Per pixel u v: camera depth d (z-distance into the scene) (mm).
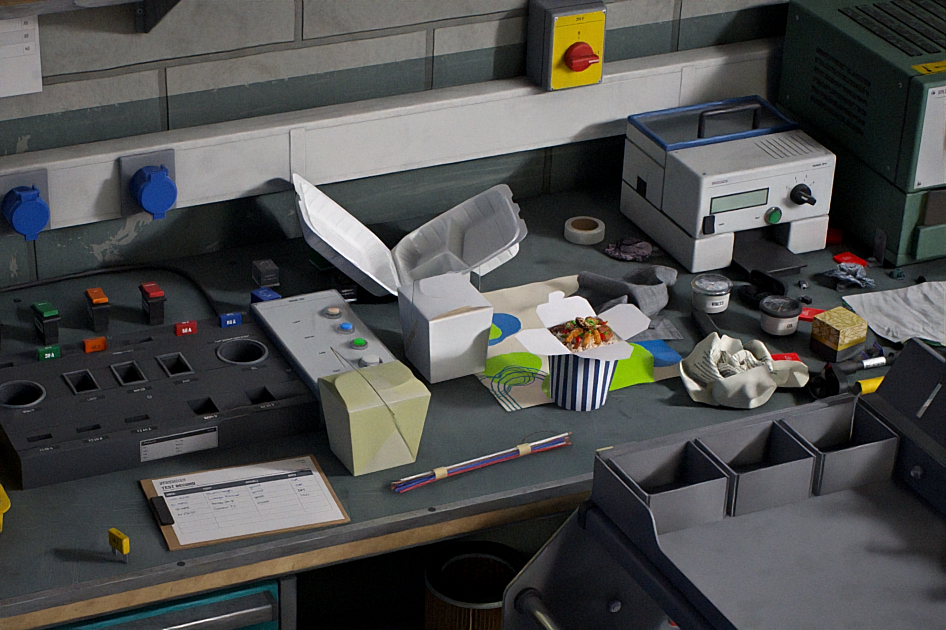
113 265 3379
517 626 2805
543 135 3483
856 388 3088
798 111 3531
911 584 2596
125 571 2738
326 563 2877
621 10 3483
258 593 2852
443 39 3395
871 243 3419
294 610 2889
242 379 3023
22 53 3156
